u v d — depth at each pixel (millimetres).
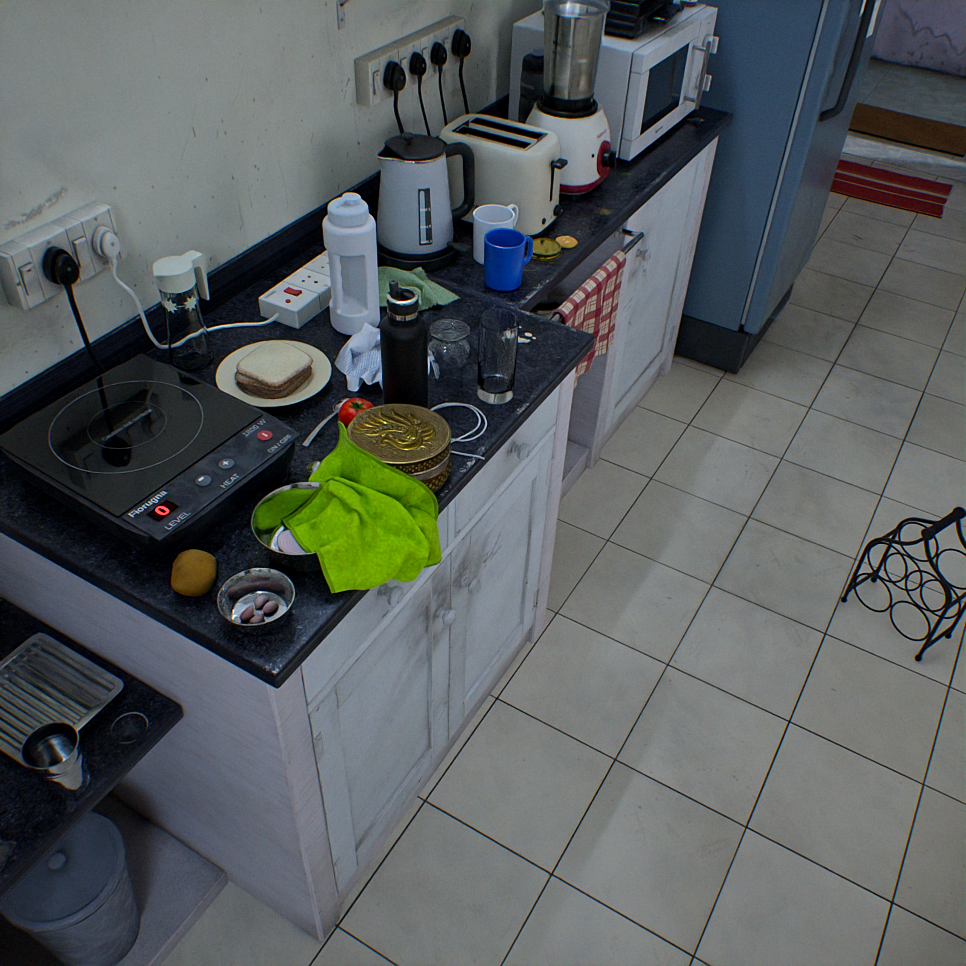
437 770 2004
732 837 1919
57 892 1475
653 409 2973
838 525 2614
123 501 1258
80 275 1405
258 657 1154
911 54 5500
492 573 1826
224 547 1288
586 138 2037
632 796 1978
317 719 1352
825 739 2100
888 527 2616
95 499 1258
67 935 1484
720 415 2964
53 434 1353
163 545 1234
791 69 2475
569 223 2037
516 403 1554
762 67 2509
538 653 2245
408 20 1929
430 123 2143
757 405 3011
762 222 2757
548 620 2321
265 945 1726
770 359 3208
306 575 1256
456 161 1917
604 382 2530
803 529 2596
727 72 2562
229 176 1649
